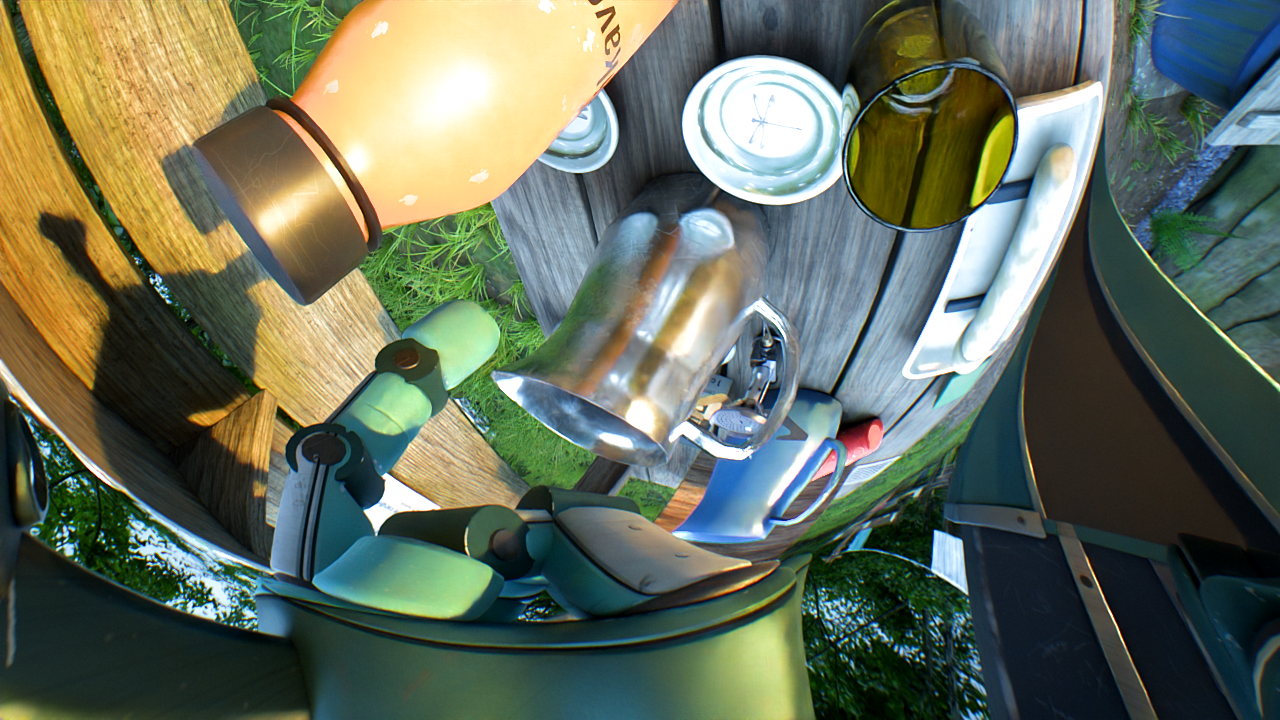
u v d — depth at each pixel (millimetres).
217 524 98
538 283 466
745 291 216
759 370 273
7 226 131
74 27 184
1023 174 135
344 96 106
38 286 138
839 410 261
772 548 160
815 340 271
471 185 116
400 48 112
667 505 342
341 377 297
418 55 111
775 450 242
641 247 239
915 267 202
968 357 123
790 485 201
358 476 62
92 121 190
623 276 227
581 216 375
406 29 115
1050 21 113
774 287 280
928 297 197
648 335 193
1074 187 79
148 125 217
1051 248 90
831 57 207
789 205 251
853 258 232
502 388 223
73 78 183
